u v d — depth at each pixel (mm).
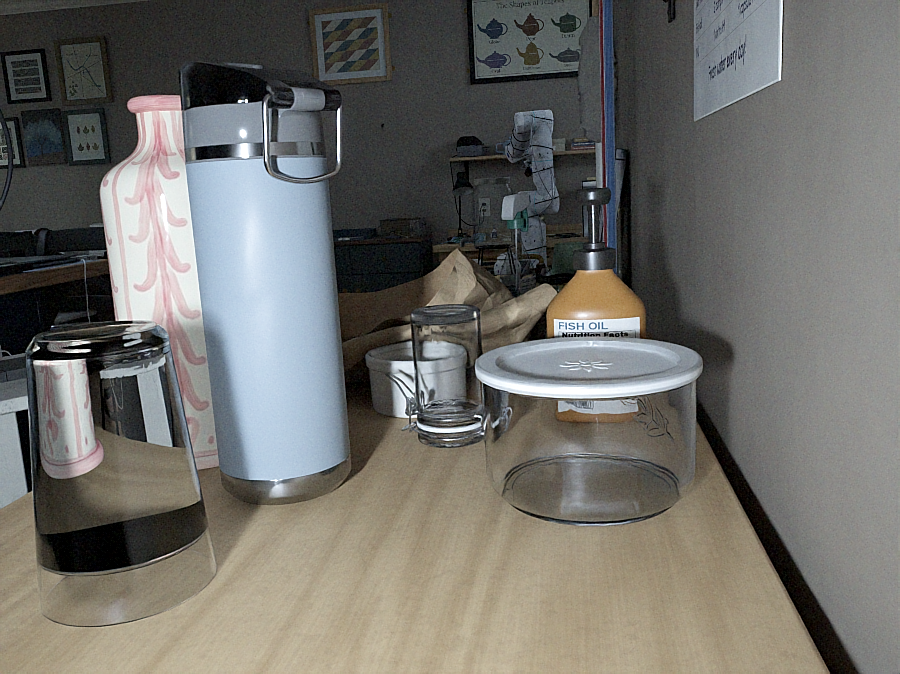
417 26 4844
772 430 437
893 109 263
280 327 438
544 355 479
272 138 421
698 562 369
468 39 4791
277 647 318
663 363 442
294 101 412
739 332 518
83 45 5171
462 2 4779
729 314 550
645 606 334
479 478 491
